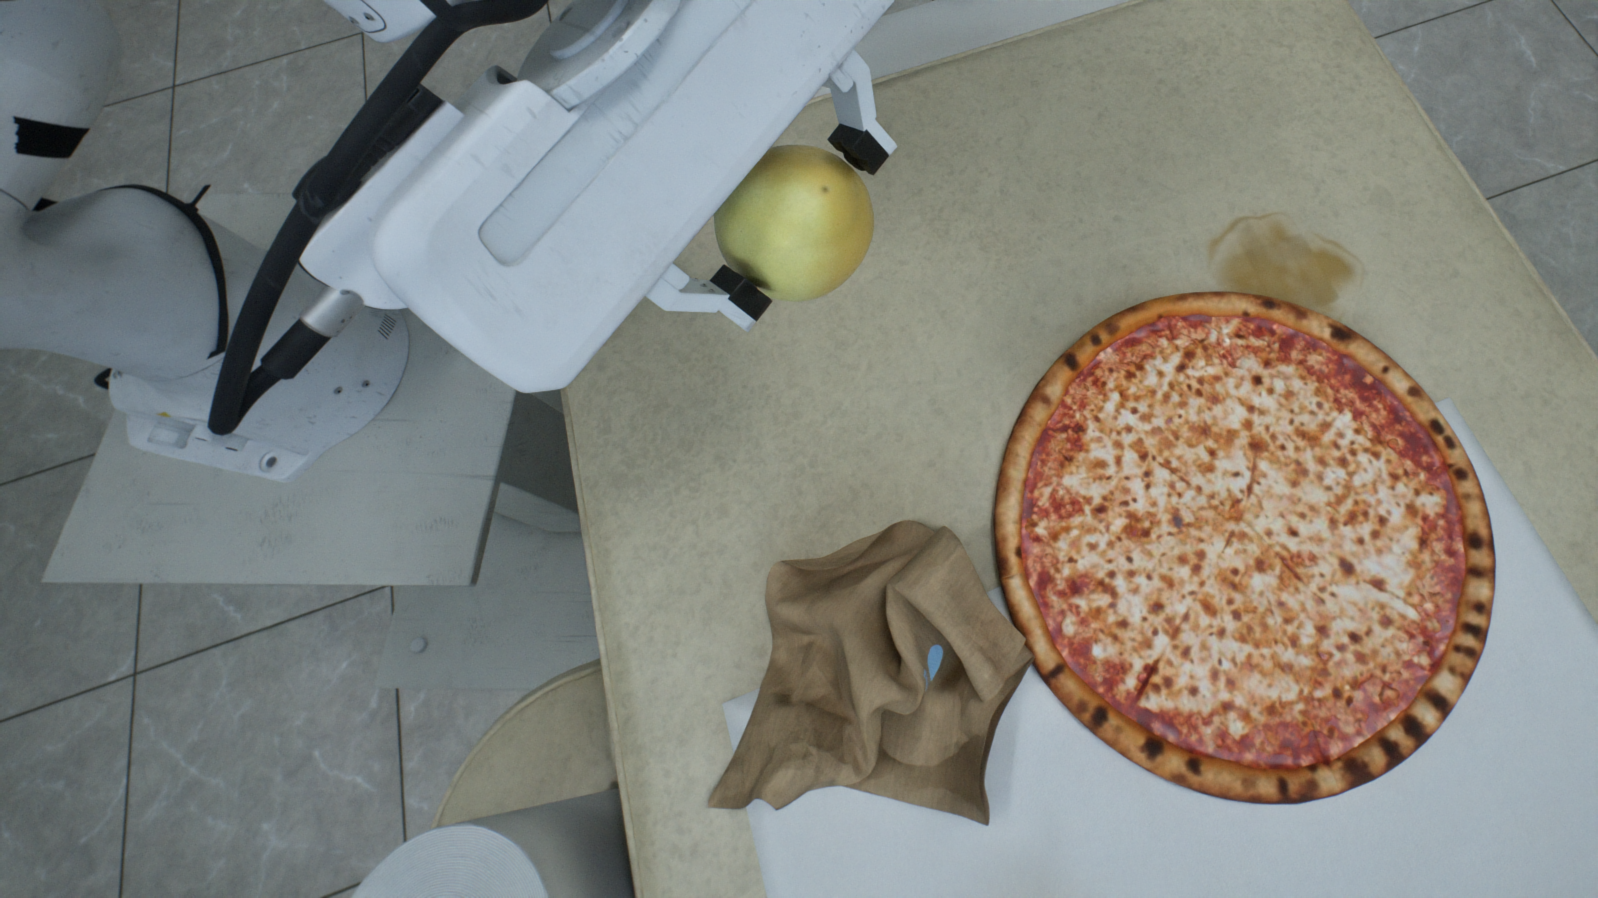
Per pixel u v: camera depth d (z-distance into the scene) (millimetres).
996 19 846
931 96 724
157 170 1564
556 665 1175
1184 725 514
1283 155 685
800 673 520
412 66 216
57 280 512
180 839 1118
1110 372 607
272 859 1104
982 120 712
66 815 1136
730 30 290
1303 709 514
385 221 246
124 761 1160
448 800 689
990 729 501
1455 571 543
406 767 1142
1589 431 584
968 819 505
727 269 336
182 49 1682
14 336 508
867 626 507
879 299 648
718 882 499
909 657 492
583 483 606
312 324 250
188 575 701
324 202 217
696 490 594
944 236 668
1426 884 482
